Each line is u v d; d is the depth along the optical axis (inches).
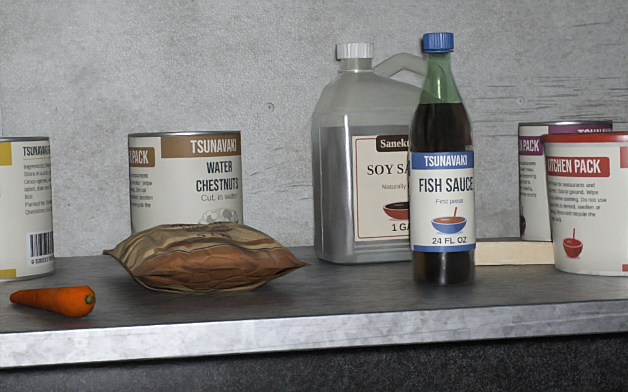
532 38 83.33
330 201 68.93
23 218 66.25
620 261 61.31
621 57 84.43
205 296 58.31
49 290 54.06
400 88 82.00
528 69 83.39
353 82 81.46
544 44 83.49
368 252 68.68
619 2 84.22
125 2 78.79
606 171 61.03
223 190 71.54
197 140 70.63
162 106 79.48
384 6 81.56
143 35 79.07
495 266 66.63
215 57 79.89
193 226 62.47
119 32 78.81
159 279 56.65
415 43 82.02
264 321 51.66
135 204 72.16
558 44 83.65
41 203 67.23
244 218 80.70
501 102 83.19
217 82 79.99
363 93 81.60
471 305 53.46
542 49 83.48
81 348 50.47
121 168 79.24
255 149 80.60
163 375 80.00
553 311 53.73
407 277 63.10
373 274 64.63
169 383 80.09
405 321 52.66
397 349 82.49
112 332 50.64
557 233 63.80
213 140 71.03
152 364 79.85
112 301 57.56
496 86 83.08
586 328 54.01
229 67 80.07
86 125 78.75
